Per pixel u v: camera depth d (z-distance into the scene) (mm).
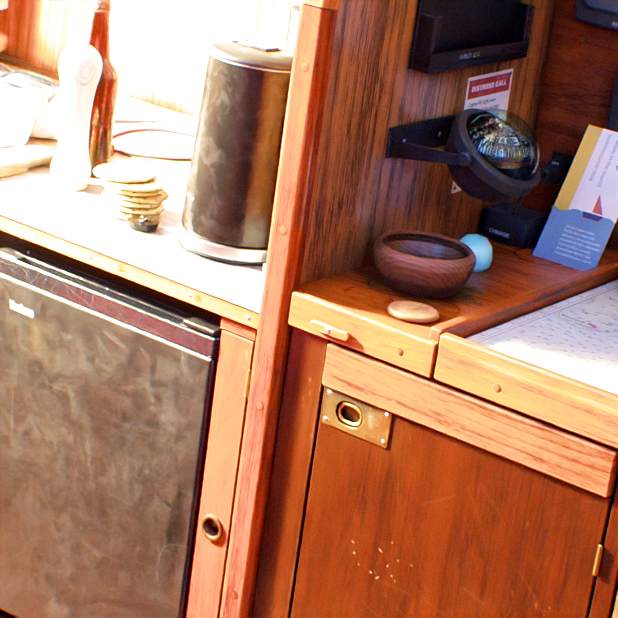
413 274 2282
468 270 2306
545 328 2262
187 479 2458
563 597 2113
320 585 2333
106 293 2519
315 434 2293
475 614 2194
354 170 2320
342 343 2221
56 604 2668
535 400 2070
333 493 2290
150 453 2491
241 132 2345
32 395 2610
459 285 2312
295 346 2280
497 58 2475
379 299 2284
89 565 2609
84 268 2579
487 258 2448
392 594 2265
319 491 2303
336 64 2212
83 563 2615
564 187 2578
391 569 2258
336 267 2357
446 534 2197
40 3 3277
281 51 2383
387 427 2216
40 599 2687
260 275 2375
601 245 2524
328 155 2260
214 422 2415
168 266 2393
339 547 2302
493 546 2158
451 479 2176
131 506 2533
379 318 2214
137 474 2514
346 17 2199
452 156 2314
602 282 2484
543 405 2065
